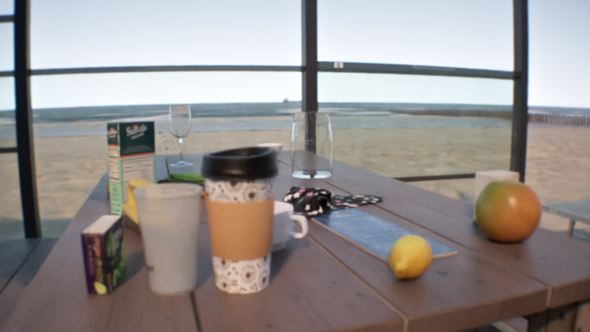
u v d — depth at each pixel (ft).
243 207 1.635
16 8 6.805
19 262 4.872
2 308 3.681
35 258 5.035
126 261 2.040
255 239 1.674
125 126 2.812
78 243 2.287
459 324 1.552
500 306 1.594
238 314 1.534
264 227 1.691
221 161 1.613
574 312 1.847
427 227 2.588
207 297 1.671
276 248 2.198
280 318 1.505
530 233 2.160
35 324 1.390
